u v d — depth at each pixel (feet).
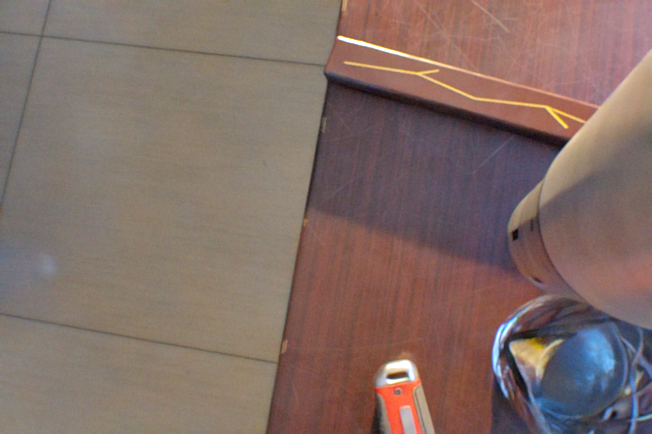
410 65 1.379
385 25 1.468
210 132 4.062
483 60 1.429
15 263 4.077
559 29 1.420
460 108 1.353
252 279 3.886
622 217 0.282
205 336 3.865
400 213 1.397
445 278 1.365
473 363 1.331
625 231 0.284
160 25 4.217
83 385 3.904
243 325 3.849
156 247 3.986
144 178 4.065
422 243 1.382
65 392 3.910
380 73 1.384
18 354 3.982
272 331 3.824
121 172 4.089
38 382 3.939
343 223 1.408
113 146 4.123
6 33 4.341
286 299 3.844
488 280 1.354
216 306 3.886
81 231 4.059
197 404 3.807
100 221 4.055
